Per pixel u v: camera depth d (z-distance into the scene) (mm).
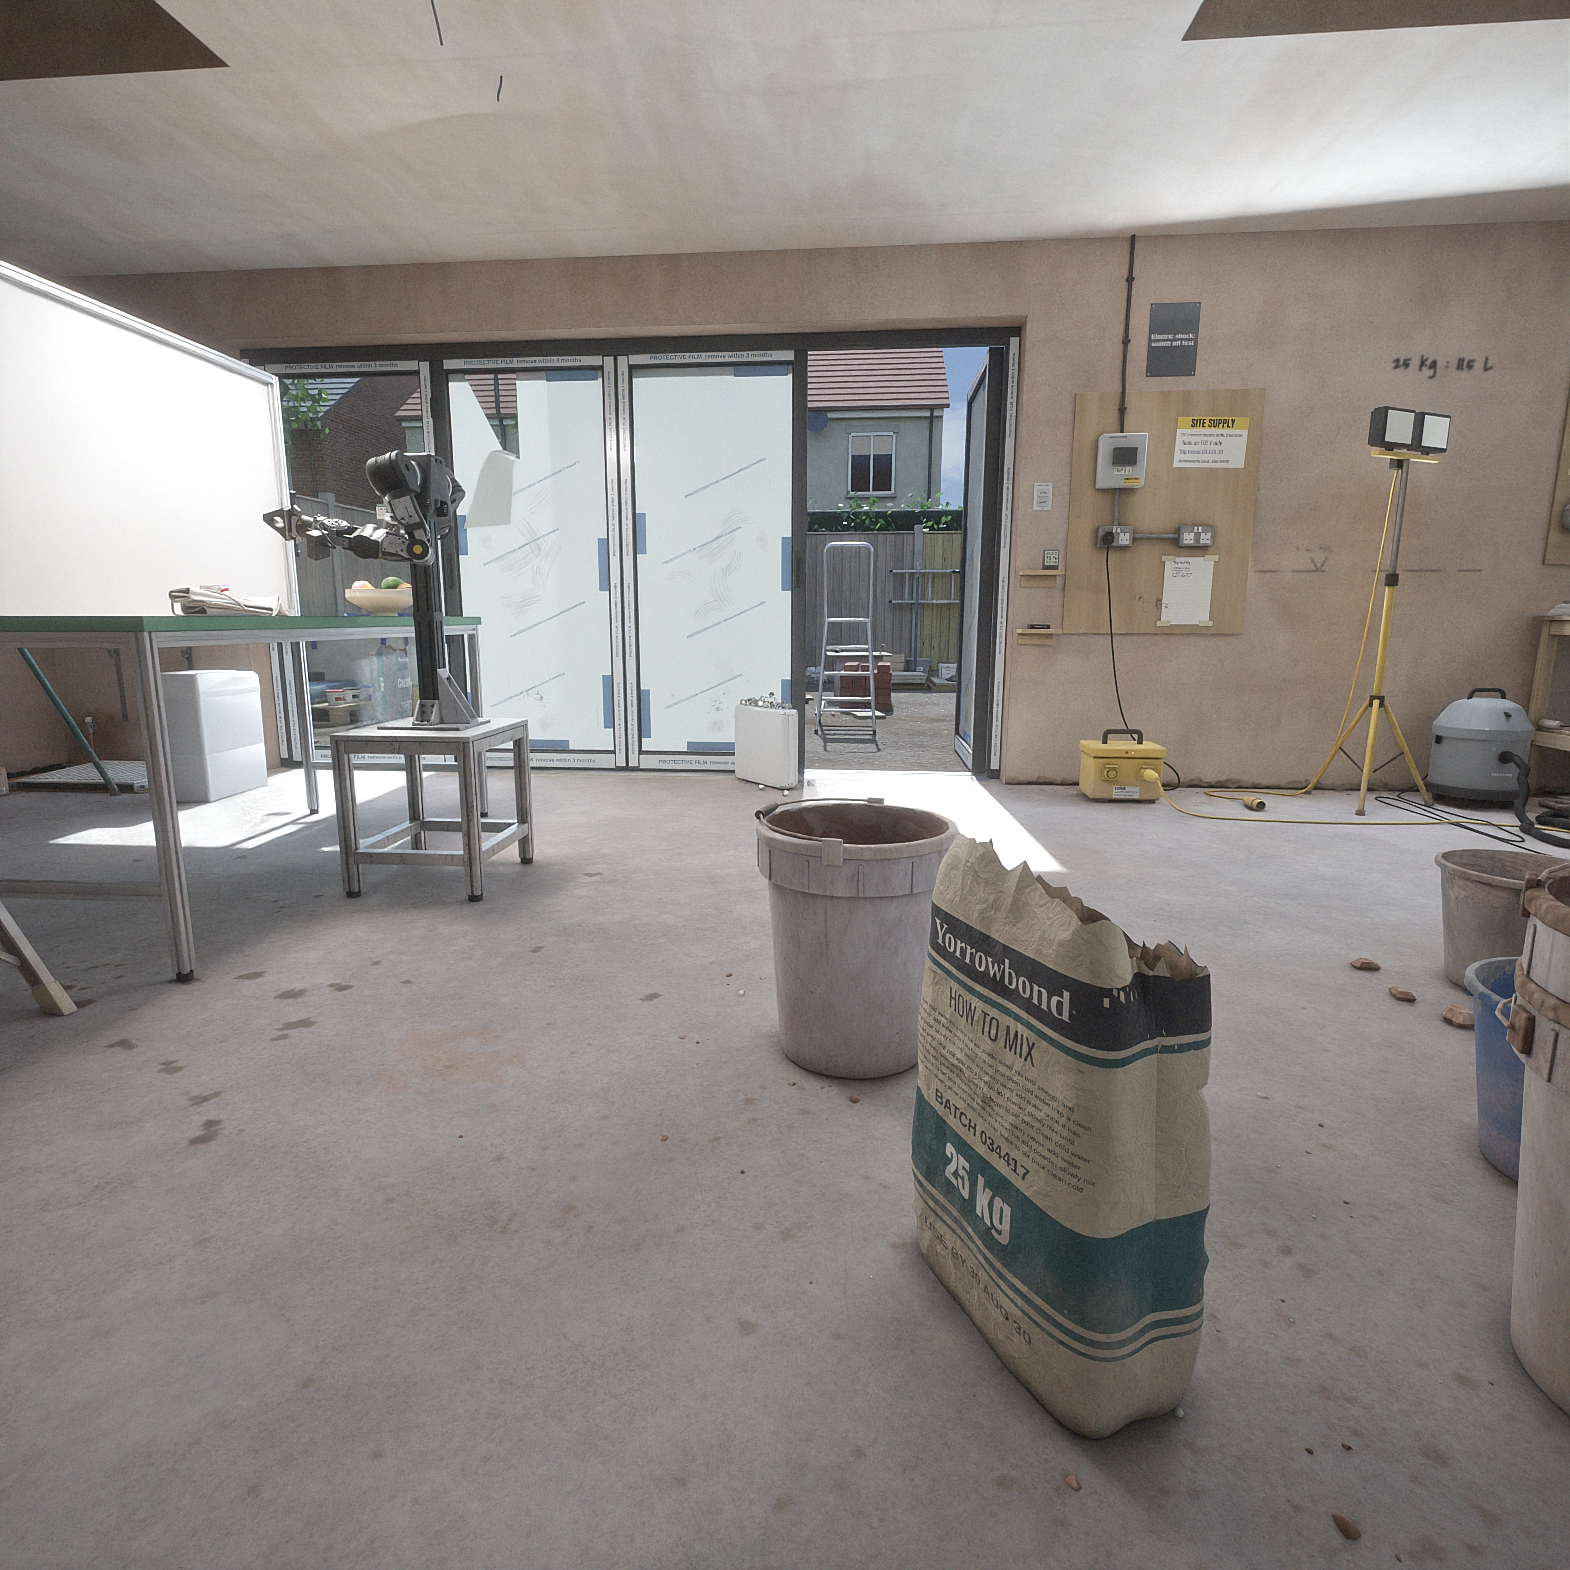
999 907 940
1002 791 4211
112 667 4721
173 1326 1034
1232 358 3954
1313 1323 1039
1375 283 3849
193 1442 889
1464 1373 971
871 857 1460
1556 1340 920
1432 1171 1325
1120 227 3816
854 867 1470
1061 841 3273
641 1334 1023
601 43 2594
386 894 2643
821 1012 1566
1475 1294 1084
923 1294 1083
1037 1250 897
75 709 4784
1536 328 3822
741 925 2379
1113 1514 818
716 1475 855
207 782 3940
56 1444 886
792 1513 819
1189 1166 866
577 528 4549
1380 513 4010
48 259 4165
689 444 4423
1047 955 871
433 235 3900
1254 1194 1272
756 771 4354
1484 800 4011
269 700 4794
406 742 2505
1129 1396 881
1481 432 3913
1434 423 3650
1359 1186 1290
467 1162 1345
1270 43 2592
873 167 3308
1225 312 3924
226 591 2901
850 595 11148
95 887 1982
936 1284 1100
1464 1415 920
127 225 3803
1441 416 3663
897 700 8807
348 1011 1859
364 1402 934
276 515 2400
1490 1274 1117
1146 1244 867
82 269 4285
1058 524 4147
